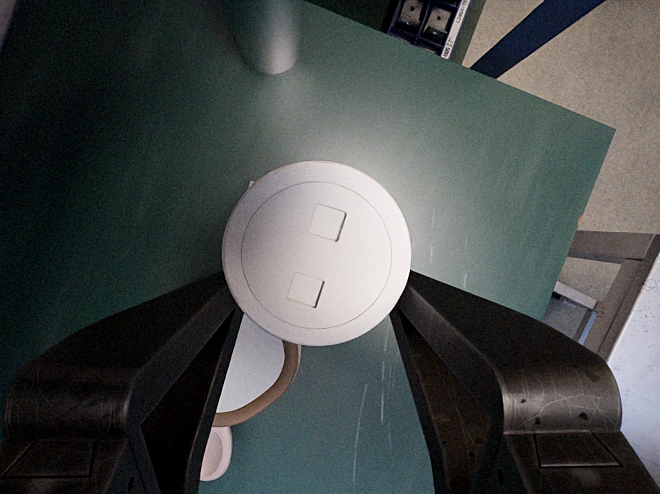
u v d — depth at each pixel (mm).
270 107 398
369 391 415
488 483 76
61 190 391
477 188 412
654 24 1287
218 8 392
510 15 1262
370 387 414
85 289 396
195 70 393
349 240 114
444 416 105
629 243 449
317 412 413
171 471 97
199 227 399
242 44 344
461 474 98
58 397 68
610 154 1295
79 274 395
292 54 370
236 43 362
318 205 114
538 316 421
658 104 1297
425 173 409
